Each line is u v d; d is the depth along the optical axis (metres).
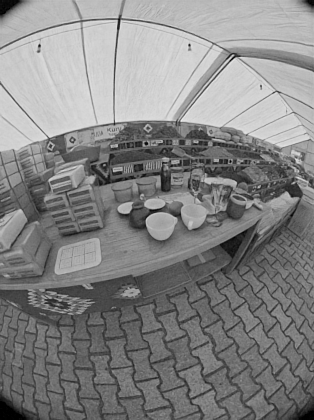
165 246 0.392
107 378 0.253
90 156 0.860
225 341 0.473
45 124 1.714
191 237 0.422
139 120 3.023
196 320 0.652
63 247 0.363
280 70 0.640
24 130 1.441
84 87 1.332
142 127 3.154
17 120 1.070
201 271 0.852
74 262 0.315
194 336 0.548
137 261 0.342
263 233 0.716
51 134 2.157
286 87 0.985
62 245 0.374
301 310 0.424
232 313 0.646
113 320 0.644
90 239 0.410
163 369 0.353
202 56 1.089
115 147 1.152
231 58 1.010
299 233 1.169
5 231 0.171
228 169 1.350
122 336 0.548
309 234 1.147
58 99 1.265
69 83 1.071
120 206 0.574
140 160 0.970
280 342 0.306
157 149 1.329
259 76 1.268
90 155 0.857
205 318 0.656
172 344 0.510
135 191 0.774
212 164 1.232
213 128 3.917
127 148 1.203
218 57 1.061
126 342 0.512
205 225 0.469
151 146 1.286
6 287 0.163
